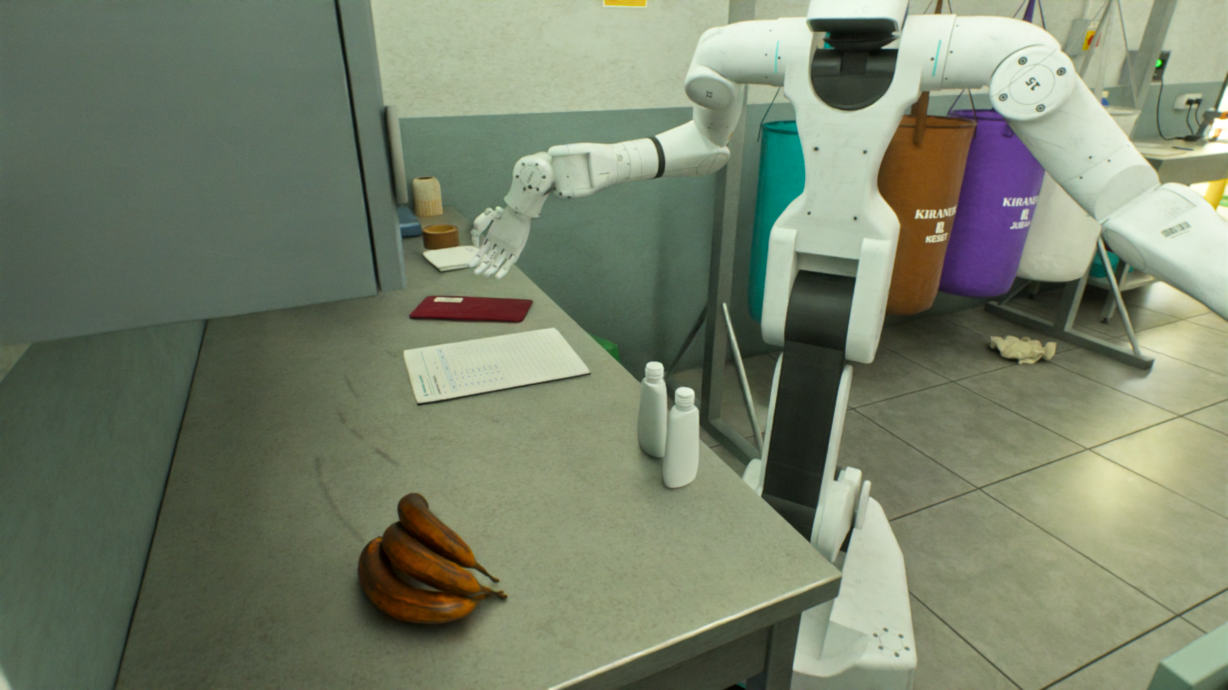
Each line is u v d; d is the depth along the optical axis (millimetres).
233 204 390
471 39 2221
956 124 2607
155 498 824
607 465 911
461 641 645
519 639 647
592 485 870
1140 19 3587
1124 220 896
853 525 1782
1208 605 1854
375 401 1072
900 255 2557
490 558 747
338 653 632
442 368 1171
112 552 657
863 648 1260
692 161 1349
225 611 679
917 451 2528
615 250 2750
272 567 735
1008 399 2900
